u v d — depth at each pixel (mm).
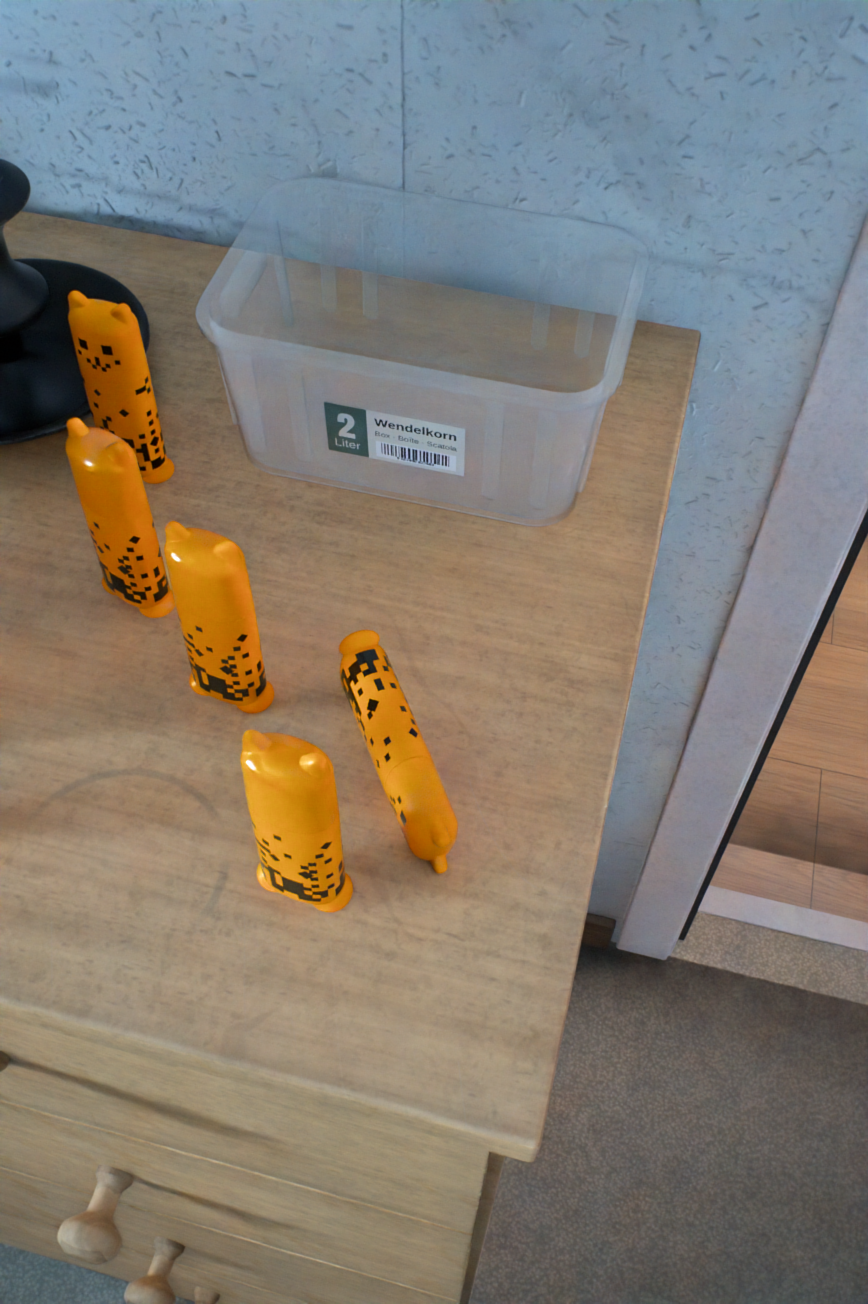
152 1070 506
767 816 1478
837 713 1571
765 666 918
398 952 460
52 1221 938
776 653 903
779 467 773
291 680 534
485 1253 1182
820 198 626
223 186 713
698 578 873
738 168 625
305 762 394
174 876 477
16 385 631
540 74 612
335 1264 765
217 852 484
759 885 1423
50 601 559
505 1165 1231
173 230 748
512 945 462
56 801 496
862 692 1591
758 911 1400
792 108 594
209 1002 447
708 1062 1297
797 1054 1304
